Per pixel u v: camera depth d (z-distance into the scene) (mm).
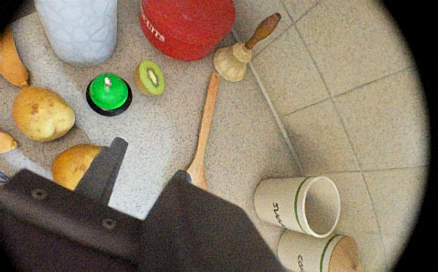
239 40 460
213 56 428
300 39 342
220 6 358
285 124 458
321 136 392
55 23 217
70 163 236
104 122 322
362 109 304
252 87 456
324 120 372
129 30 363
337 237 328
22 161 266
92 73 326
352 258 303
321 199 364
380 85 266
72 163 236
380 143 299
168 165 352
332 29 289
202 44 348
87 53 287
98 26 247
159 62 377
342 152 366
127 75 349
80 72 319
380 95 272
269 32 319
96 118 318
